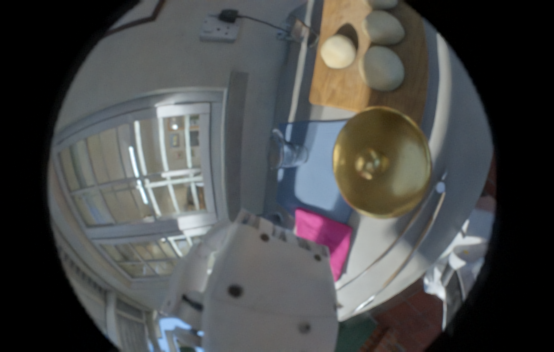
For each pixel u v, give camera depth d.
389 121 0.055
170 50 0.178
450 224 0.063
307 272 0.061
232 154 0.423
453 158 0.059
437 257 0.073
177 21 0.117
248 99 0.394
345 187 0.095
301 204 0.388
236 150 0.423
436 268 0.218
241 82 0.318
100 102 0.108
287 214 0.464
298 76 0.303
